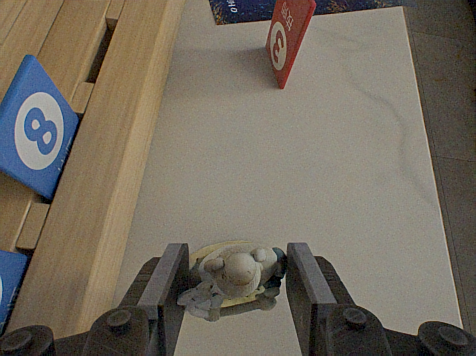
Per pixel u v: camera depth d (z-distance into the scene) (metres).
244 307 0.102
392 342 0.066
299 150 0.206
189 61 0.224
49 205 0.132
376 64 0.249
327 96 0.228
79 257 0.125
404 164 0.213
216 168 0.193
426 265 0.185
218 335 0.156
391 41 0.262
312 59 0.241
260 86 0.223
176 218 0.177
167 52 0.206
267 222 0.183
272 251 0.099
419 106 0.236
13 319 0.114
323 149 0.209
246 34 0.243
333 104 0.226
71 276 0.122
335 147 0.211
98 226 0.131
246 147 0.201
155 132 0.197
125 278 0.160
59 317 0.116
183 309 0.093
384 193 0.201
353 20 0.266
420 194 0.205
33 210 0.130
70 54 0.164
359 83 0.238
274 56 0.222
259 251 0.079
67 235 0.128
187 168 0.190
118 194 0.142
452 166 1.323
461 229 1.206
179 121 0.203
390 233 0.191
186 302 0.088
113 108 0.155
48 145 0.128
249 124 0.209
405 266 0.183
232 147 0.200
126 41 0.173
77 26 0.173
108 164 0.143
